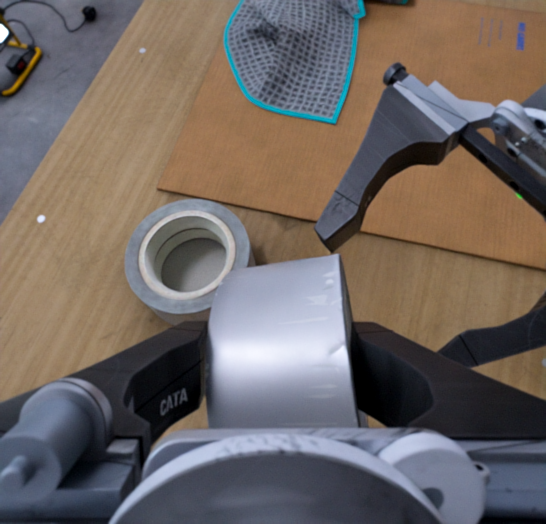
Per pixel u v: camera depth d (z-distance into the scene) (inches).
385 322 15.76
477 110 8.30
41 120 66.65
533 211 17.07
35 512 2.94
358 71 20.38
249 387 5.66
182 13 22.76
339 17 21.68
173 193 18.35
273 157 18.65
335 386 5.44
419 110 8.27
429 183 17.79
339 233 8.32
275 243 17.21
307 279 6.49
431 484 2.42
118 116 20.17
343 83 19.99
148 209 18.10
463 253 16.64
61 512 2.94
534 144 7.25
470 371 4.63
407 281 16.34
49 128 65.95
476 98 19.42
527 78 19.75
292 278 6.61
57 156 19.41
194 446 2.55
